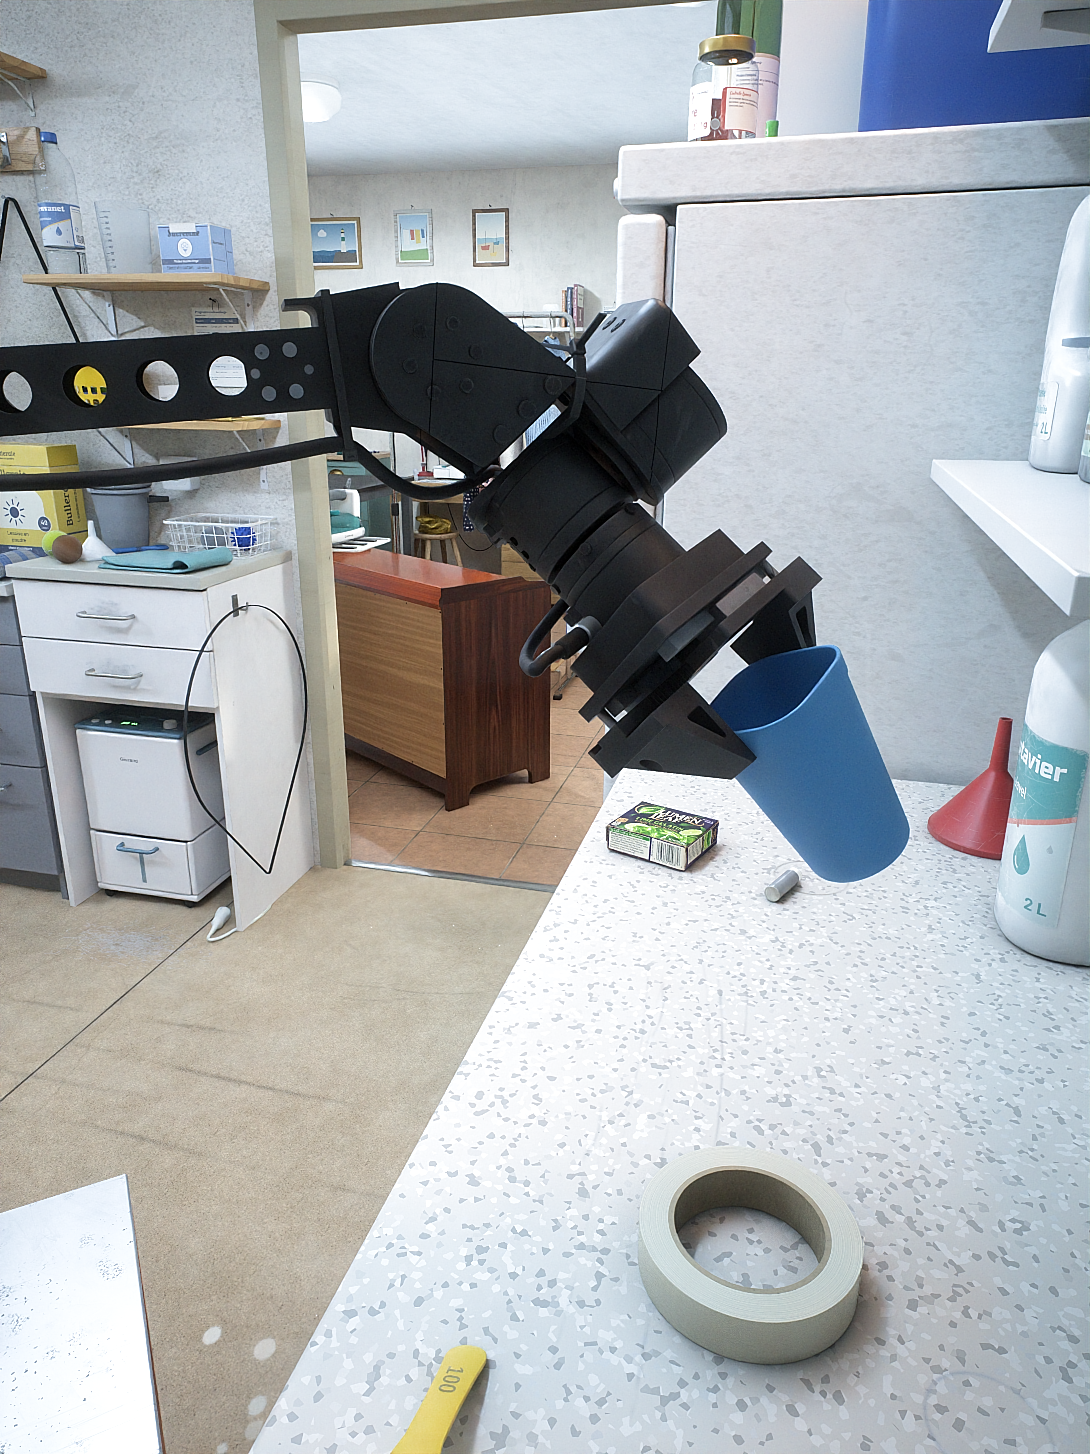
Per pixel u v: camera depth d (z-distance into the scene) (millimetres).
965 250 1024
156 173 2404
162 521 2686
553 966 798
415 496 470
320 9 2194
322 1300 1538
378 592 3283
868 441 1100
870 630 1161
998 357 1045
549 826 3158
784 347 1093
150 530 2703
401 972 2376
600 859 976
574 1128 626
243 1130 1879
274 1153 1824
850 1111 643
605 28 3523
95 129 2410
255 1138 1860
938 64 1062
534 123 4808
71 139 2432
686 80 4118
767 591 465
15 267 2570
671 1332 495
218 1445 1336
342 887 2771
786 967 799
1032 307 1024
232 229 2398
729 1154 571
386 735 3435
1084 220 891
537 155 5483
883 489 1111
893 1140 619
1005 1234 553
